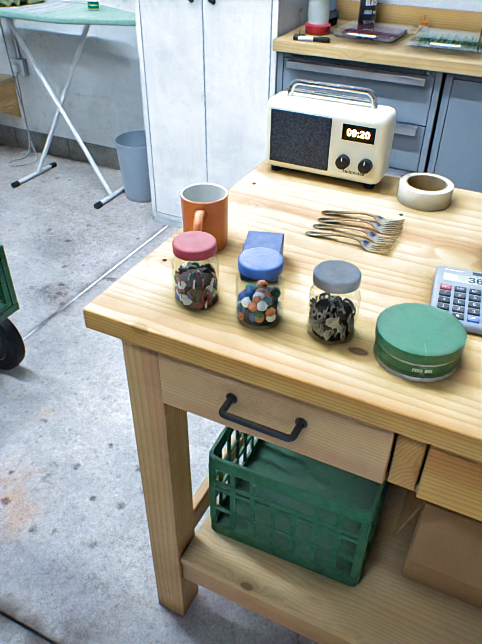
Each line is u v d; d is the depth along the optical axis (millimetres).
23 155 3634
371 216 1125
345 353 822
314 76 2209
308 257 1025
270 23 2187
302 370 793
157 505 1175
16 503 1644
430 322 802
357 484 1406
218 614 1404
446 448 730
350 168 1226
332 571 1206
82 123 3402
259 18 2195
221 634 1368
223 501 1335
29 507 1634
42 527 1585
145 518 1610
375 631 1140
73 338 2224
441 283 927
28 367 2092
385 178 1293
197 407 939
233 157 2557
